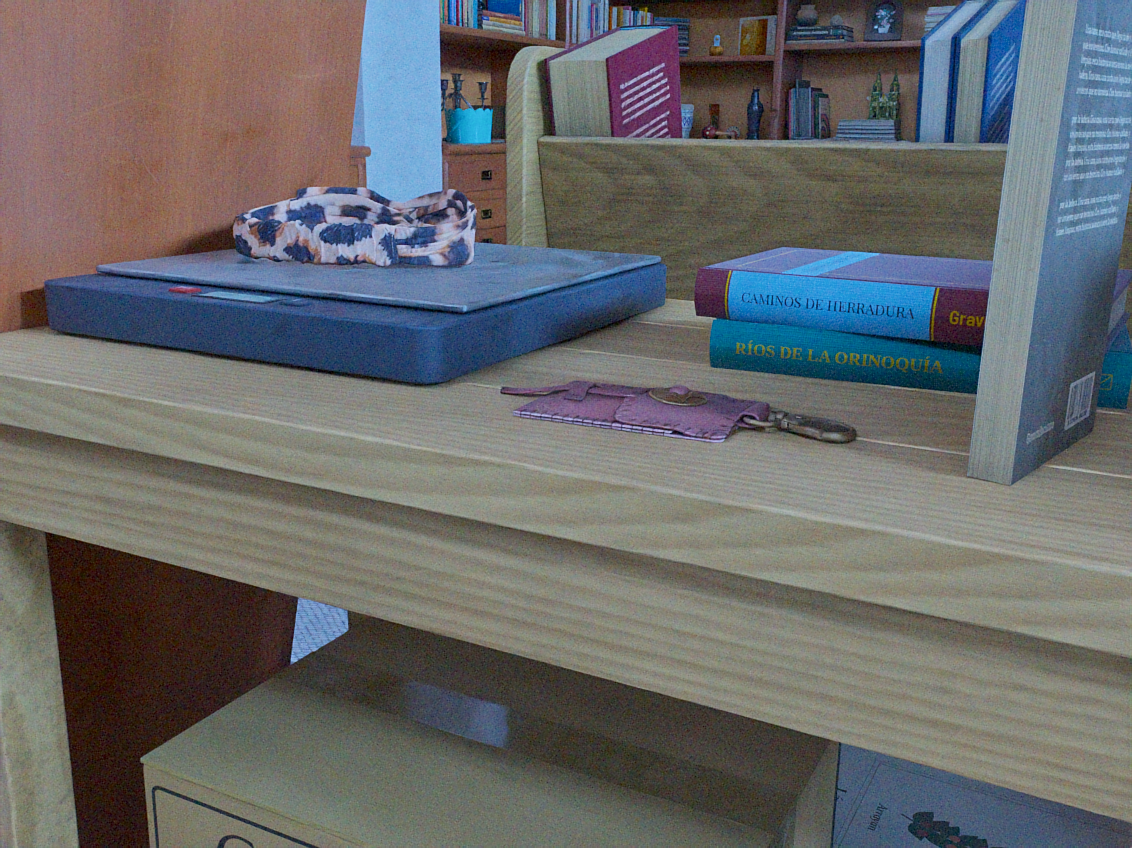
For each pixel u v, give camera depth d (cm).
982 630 40.1
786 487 43.1
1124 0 42.9
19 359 63.4
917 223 85.7
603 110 95.7
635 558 46.3
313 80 88.6
